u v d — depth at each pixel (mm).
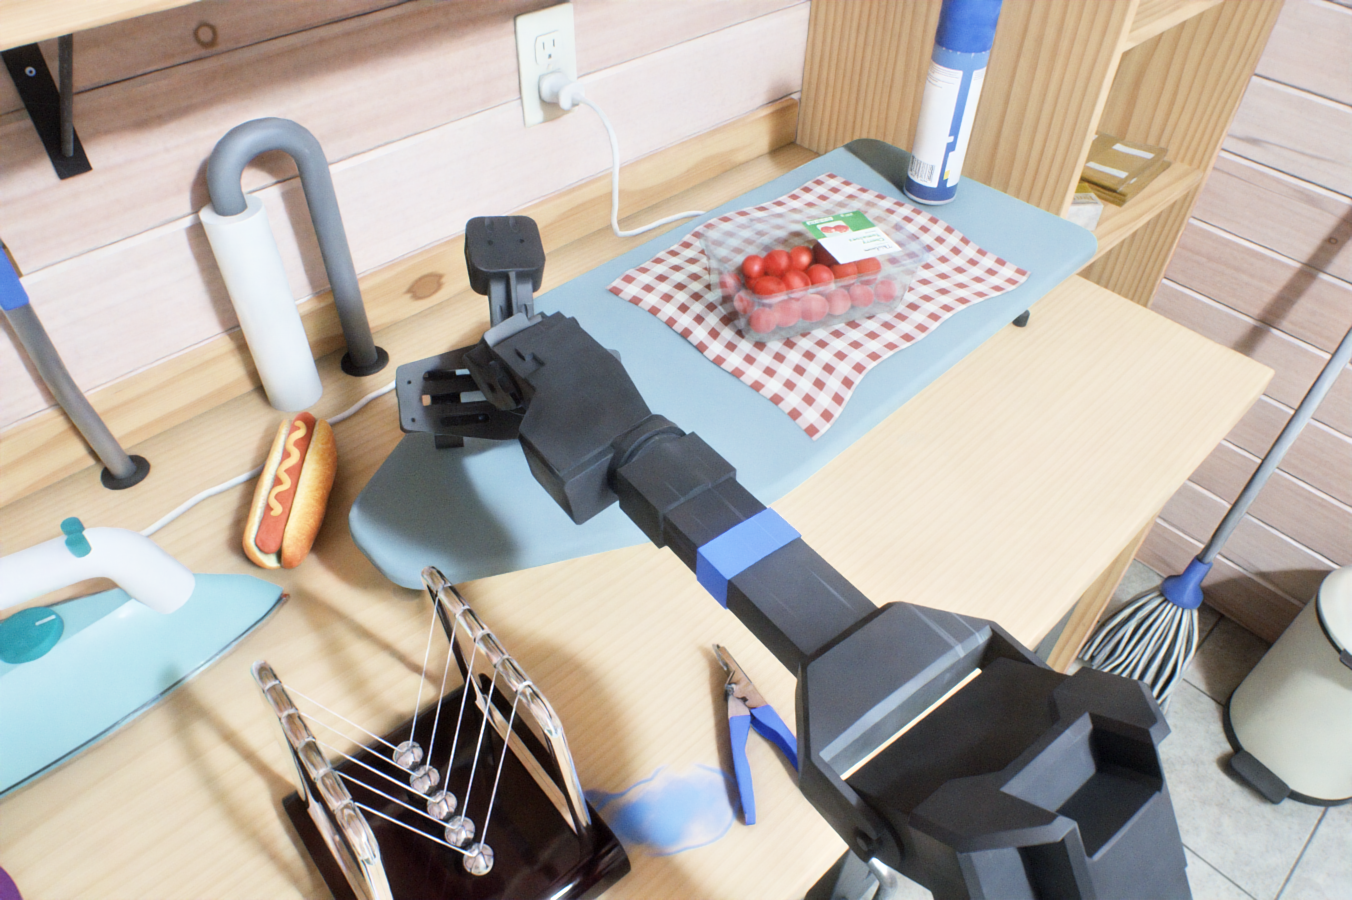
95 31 653
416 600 712
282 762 614
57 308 735
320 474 756
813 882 589
